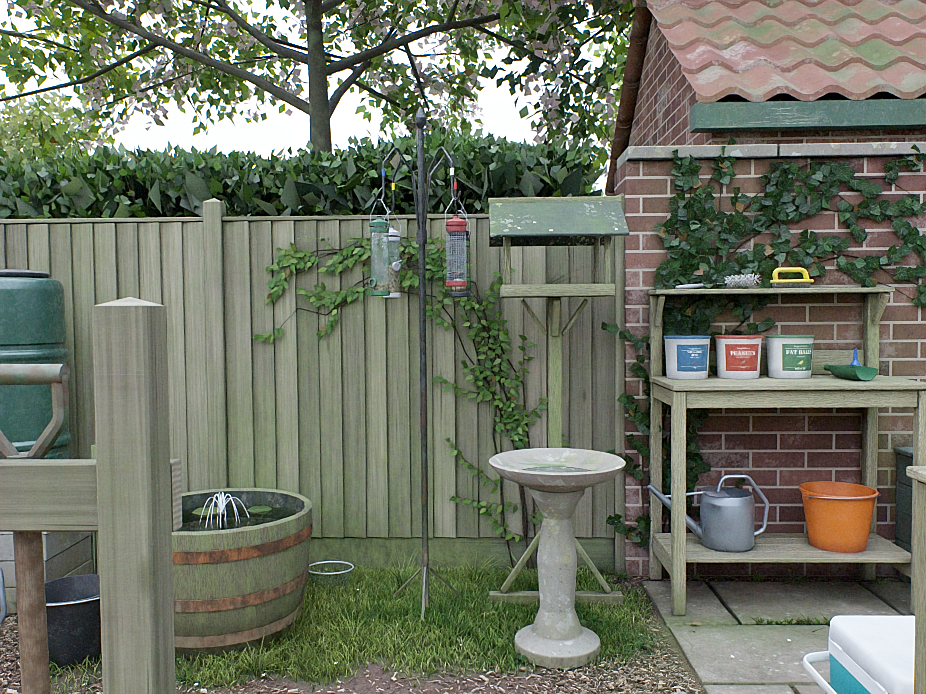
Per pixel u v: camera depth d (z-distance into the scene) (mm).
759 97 3460
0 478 1083
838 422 3252
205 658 2497
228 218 3335
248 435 3376
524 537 3345
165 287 3370
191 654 2542
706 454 3276
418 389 3348
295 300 3345
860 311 3230
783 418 3259
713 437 3272
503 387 3321
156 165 3622
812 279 3146
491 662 2497
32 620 1136
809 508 3021
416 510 3372
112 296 3368
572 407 3330
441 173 3532
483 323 3297
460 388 3327
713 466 3277
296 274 3350
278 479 3390
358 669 2480
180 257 3352
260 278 3350
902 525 3200
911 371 3233
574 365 3321
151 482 1008
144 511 1005
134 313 994
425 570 2959
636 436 3282
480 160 3612
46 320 2987
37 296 2955
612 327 3238
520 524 3352
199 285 3356
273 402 3366
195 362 3374
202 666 2512
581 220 2801
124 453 1002
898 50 3782
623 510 3322
